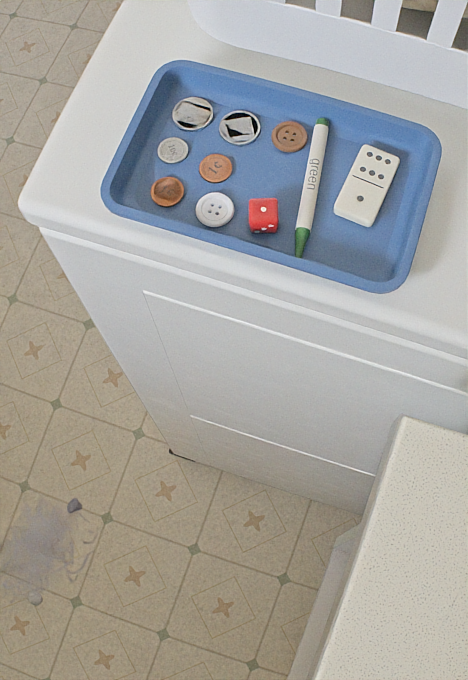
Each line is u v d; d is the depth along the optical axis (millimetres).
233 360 627
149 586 1277
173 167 470
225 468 1266
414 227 434
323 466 943
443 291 446
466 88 453
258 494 1319
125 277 528
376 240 453
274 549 1292
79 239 495
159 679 1230
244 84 468
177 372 732
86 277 557
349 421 689
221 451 1097
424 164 461
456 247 454
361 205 450
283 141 470
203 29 495
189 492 1323
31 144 1529
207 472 1332
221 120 476
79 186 471
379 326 457
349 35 441
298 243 445
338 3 414
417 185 458
